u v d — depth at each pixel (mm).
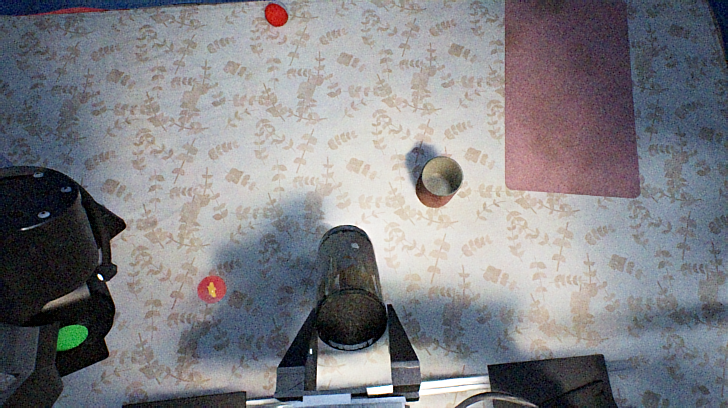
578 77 840
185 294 735
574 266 754
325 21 867
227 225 764
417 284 743
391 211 774
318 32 861
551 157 800
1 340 246
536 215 776
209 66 839
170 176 785
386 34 861
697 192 790
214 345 715
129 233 759
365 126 813
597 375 687
